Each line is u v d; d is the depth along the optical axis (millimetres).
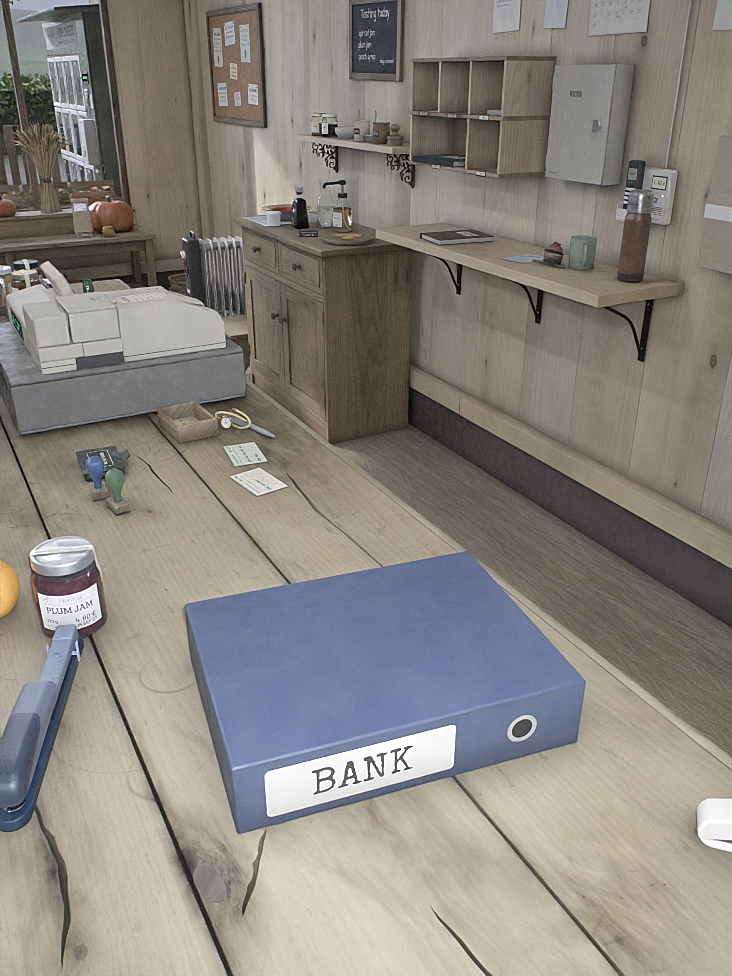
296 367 3920
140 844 696
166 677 890
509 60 2625
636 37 2410
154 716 835
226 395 1622
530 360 3140
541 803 736
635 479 2787
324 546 1137
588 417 2925
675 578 2679
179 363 1552
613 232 2643
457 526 3086
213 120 5449
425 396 3808
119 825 714
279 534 1166
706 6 2194
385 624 847
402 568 943
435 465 3567
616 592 2693
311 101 4245
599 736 811
